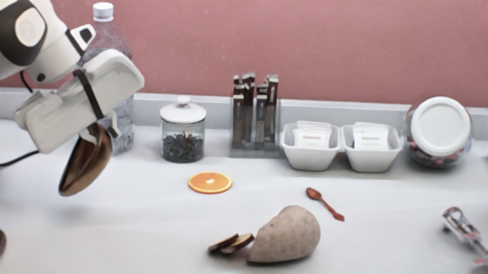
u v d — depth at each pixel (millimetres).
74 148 1812
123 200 1851
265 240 1645
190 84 2097
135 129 2110
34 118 1683
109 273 1642
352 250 1723
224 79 2090
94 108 1708
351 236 1763
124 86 1721
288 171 1967
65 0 2038
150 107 2101
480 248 1706
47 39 1637
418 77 2070
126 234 1749
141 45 2069
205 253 1703
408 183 1937
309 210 1838
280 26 2041
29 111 1684
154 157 2003
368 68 2067
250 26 2043
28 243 1714
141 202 1846
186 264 1672
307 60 2066
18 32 1548
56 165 1962
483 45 2037
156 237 1743
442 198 1889
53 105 1689
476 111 2084
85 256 1684
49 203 1834
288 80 2084
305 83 2085
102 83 1711
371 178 1951
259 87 2004
